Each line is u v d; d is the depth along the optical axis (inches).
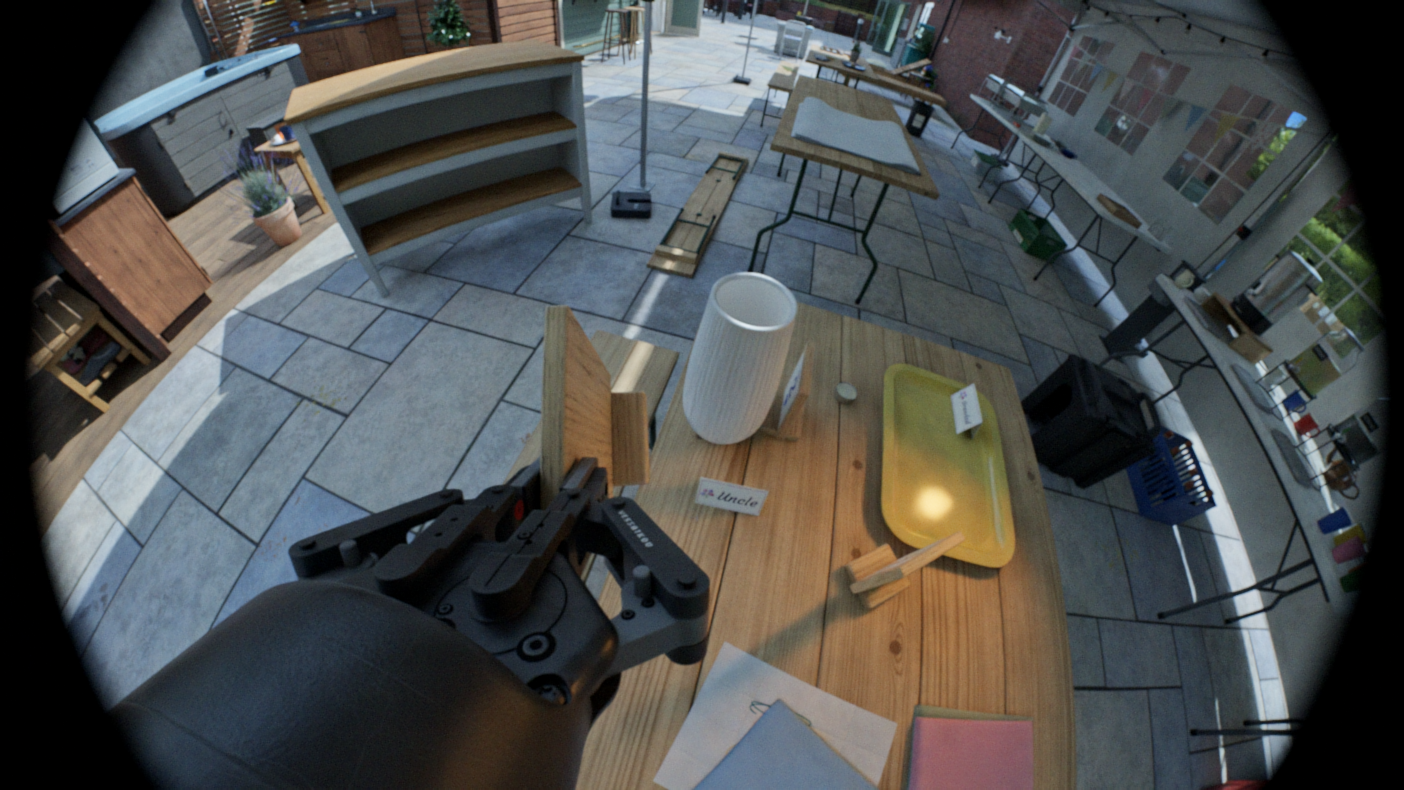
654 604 3.76
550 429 6.41
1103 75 108.95
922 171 58.31
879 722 14.92
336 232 75.53
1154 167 87.76
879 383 27.36
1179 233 79.30
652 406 37.17
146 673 23.16
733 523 20.47
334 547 3.61
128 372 44.76
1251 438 54.22
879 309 81.04
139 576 28.86
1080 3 114.44
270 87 88.26
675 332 68.49
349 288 65.21
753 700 15.16
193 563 32.67
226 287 61.25
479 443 51.08
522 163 75.56
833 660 16.49
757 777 13.13
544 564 3.77
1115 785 30.84
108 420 38.63
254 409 47.28
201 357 50.43
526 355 61.20
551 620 3.13
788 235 94.13
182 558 32.45
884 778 13.44
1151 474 57.68
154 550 31.47
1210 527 57.97
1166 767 31.19
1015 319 88.67
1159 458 56.74
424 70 48.59
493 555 3.47
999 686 16.02
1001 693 15.81
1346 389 34.26
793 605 17.86
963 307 87.29
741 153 123.35
